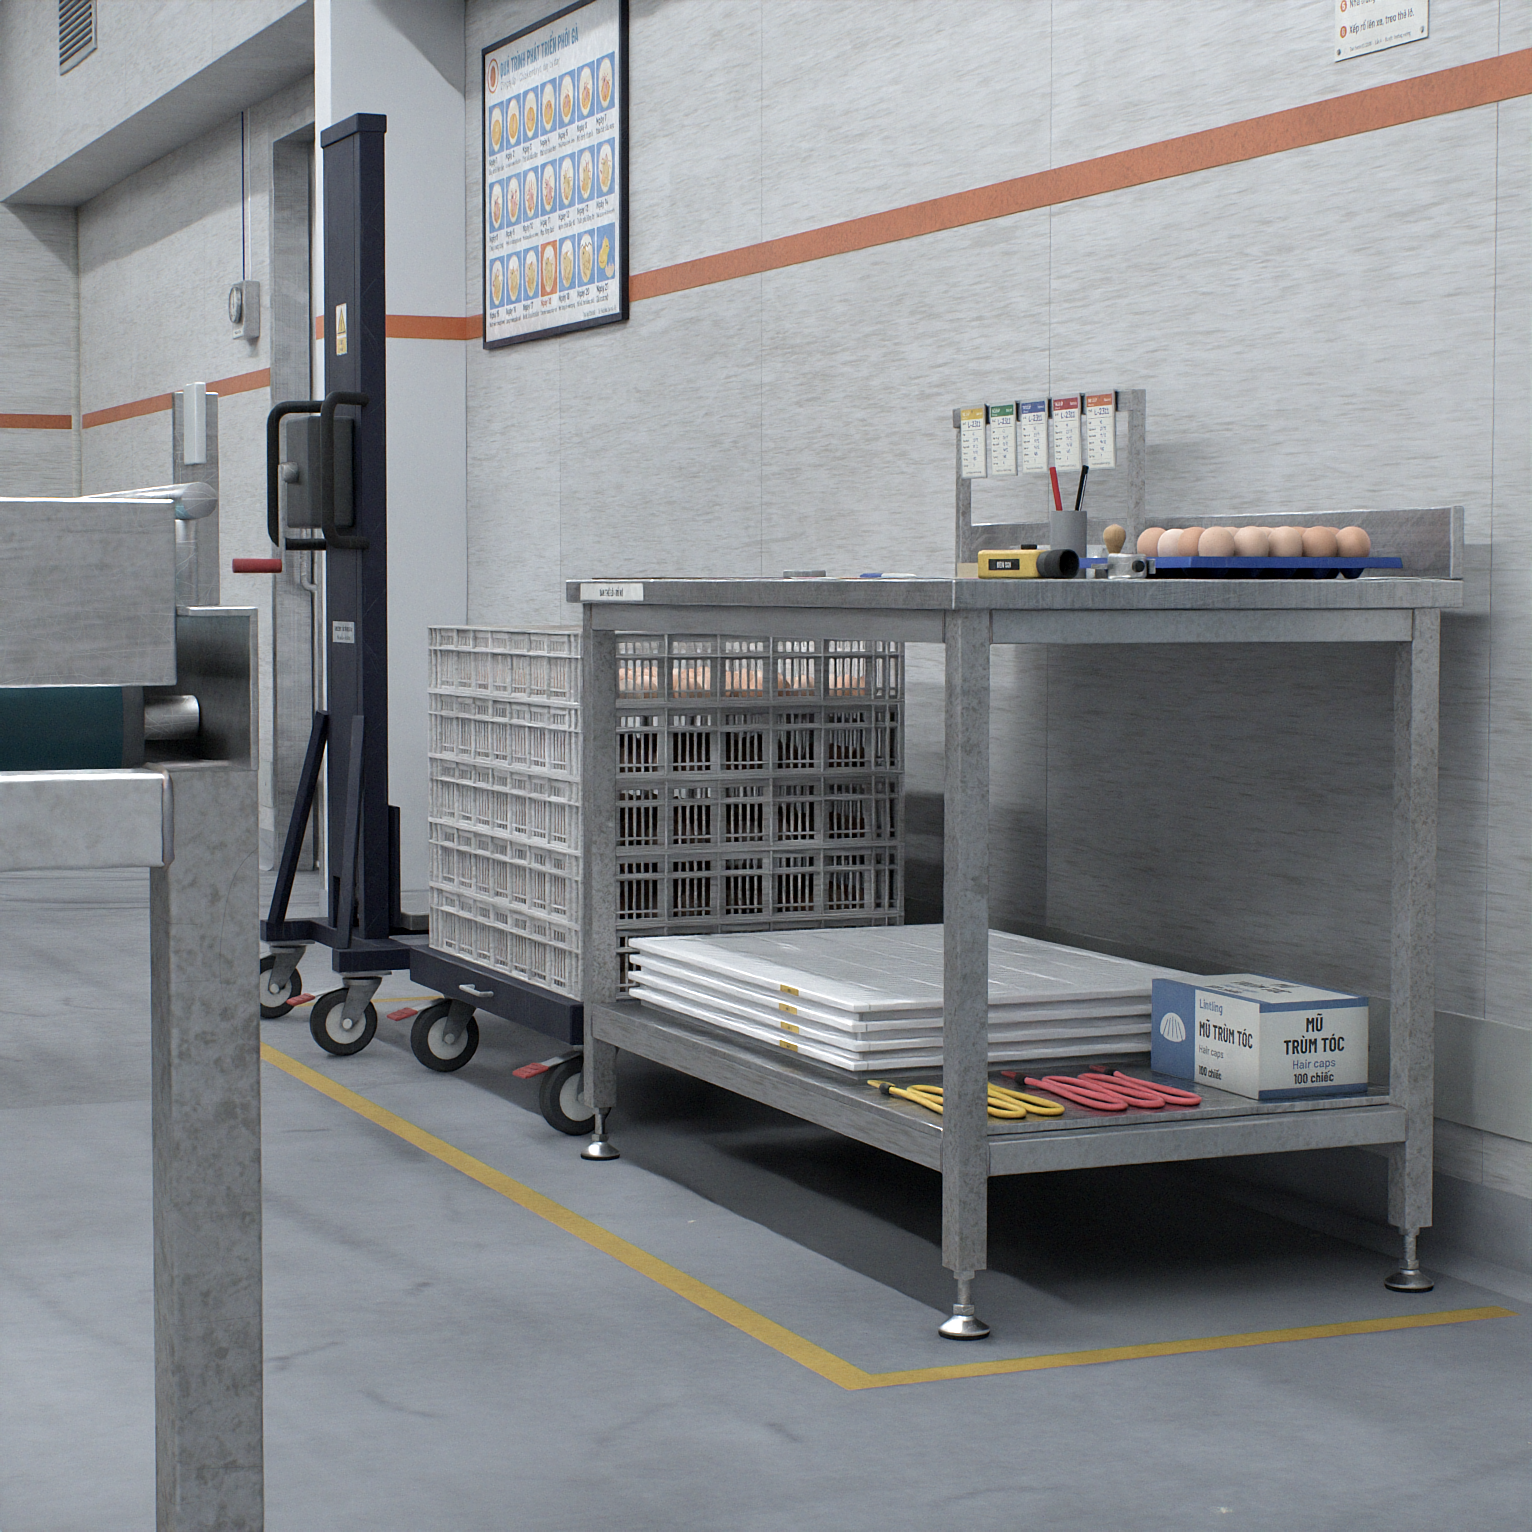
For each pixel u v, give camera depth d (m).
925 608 3.590
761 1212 4.329
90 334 11.879
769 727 4.982
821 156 5.684
